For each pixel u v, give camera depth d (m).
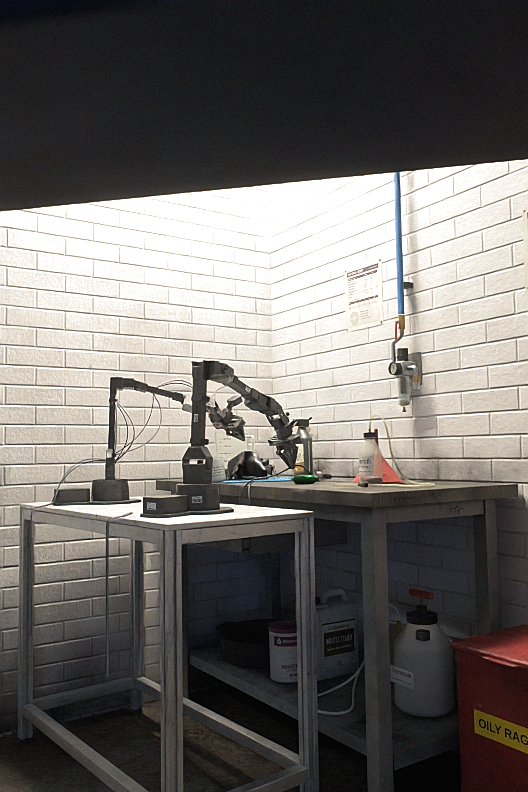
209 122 0.183
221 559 3.086
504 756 1.758
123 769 2.255
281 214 3.278
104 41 0.146
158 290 3.008
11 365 2.644
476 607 2.156
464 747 1.862
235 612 3.106
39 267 2.730
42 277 2.733
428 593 2.204
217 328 3.158
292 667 2.464
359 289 2.804
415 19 0.141
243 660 2.635
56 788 2.134
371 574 1.881
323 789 2.100
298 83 0.164
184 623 2.834
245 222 3.283
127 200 2.957
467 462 2.332
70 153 0.201
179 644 1.712
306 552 1.982
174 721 1.697
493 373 2.255
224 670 2.615
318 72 0.160
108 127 0.185
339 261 2.915
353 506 1.883
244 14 0.138
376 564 1.879
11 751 2.406
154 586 2.902
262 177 0.220
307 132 0.190
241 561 3.142
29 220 2.721
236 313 3.220
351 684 2.436
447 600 2.386
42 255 2.739
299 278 3.146
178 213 3.088
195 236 3.128
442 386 2.431
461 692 1.876
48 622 2.653
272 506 2.287
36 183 0.222
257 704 2.815
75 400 2.772
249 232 3.292
